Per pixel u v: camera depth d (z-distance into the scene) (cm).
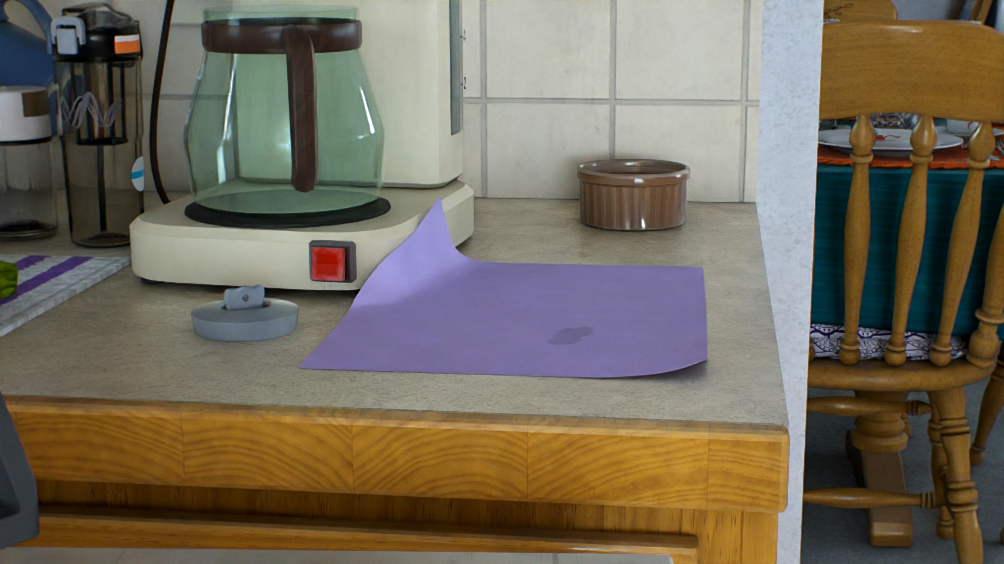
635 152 131.4
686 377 79.6
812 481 326.6
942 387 245.8
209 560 58.3
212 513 79.1
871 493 272.8
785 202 131.4
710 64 128.9
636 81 130.0
